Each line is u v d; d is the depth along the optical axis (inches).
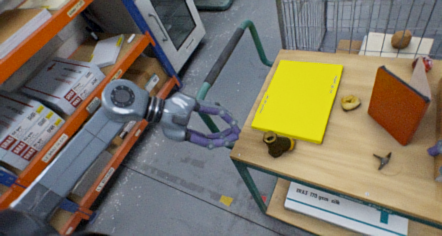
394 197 22.43
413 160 23.74
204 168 65.97
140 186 68.63
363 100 29.02
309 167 26.30
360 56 32.92
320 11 89.70
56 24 50.36
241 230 54.18
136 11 65.82
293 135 28.46
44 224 8.80
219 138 24.21
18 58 46.10
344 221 39.94
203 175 64.83
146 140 78.03
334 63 33.53
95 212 67.82
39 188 19.51
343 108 29.18
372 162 24.73
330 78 31.50
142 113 20.97
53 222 62.86
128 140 71.93
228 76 84.05
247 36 93.82
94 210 68.30
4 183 47.98
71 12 52.30
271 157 28.25
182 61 88.24
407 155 24.15
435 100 26.50
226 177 62.57
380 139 25.81
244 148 29.97
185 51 88.58
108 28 78.84
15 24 49.37
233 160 30.56
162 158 72.03
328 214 41.20
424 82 20.89
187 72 91.85
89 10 80.25
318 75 32.35
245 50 89.38
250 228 53.87
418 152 24.02
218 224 56.38
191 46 90.85
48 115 53.95
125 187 69.92
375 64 31.47
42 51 71.23
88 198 64.30
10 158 49.44
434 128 24.87
